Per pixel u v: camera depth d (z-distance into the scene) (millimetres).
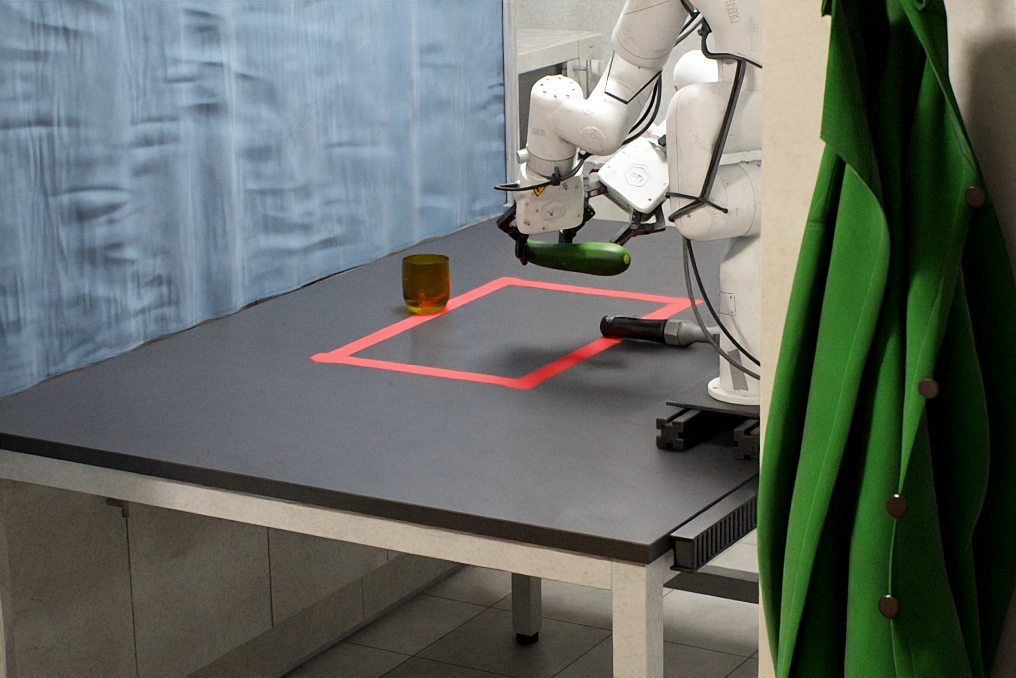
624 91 3324
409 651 4689
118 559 3996
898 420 1816
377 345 3585
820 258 1836
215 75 3696
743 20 2975
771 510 1879
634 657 2751
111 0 3458
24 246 3357
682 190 2992
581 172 3418
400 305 3828
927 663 1822
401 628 4810
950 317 1829
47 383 3417
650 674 2757
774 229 1962
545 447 3062
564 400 3272
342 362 3492
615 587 2741
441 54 4274
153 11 3556
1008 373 1875
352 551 4637
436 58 4267
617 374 3396
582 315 3737
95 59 3442
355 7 4018
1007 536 1908
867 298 1809
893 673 1829
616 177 3512
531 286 3935
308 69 3929
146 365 3502
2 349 3336
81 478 3138
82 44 3414
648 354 3499
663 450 3039
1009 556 1913
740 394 3081
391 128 4168
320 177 4001
